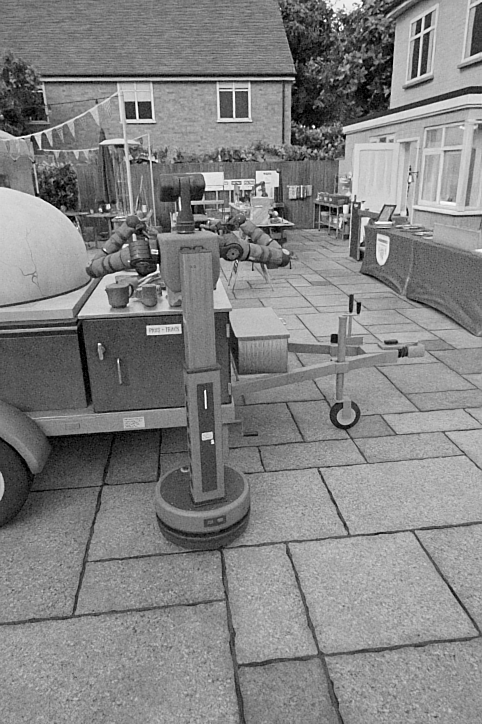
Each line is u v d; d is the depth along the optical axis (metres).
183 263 1.946
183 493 2.385
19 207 2.669
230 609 2.032
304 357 4.717
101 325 2.392
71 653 1.857
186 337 2.064
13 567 2.270
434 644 1.861
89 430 2.562
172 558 2.303
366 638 1.890
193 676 1.763
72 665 1.812
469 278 5.334
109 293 2.422
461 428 3.384
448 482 2.810
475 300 5.246
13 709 1.667
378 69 14.912
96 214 11.586
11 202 2.671
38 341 2.463
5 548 2.387
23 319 2.479
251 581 2.164
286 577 2.181
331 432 3.368
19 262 2.544
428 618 1.968
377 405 3.736
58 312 2.488
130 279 2.803
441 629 1.920
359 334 5.331
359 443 3.229
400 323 5.679
